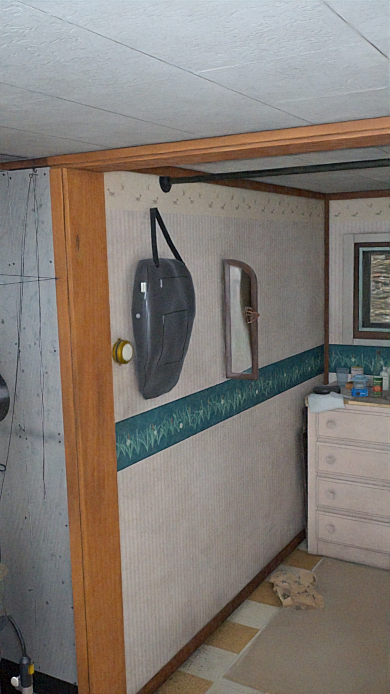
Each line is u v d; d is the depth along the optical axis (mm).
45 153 2151
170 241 2658
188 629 3064
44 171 2247
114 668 2569
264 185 3482
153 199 2642
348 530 3916
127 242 2510
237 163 2697
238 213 3273
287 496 4014
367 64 1193
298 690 2816
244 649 3120
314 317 4246
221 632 3264
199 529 3104
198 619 3141
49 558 2491
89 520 2390
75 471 2352
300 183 3592
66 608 2483
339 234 4286
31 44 1034
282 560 3978
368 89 1383
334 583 3705
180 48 1072
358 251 4233
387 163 2256
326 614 3394
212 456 3175
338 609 3438
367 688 2818
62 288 2265
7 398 2467
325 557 4028
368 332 4273
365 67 1213
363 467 3817
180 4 881
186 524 2998
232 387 3316
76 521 2383
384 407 3718
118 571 2558
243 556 3529
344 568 3875
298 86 1343
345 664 2983
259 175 2491
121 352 2455
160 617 2851
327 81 1308
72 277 2244
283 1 880
